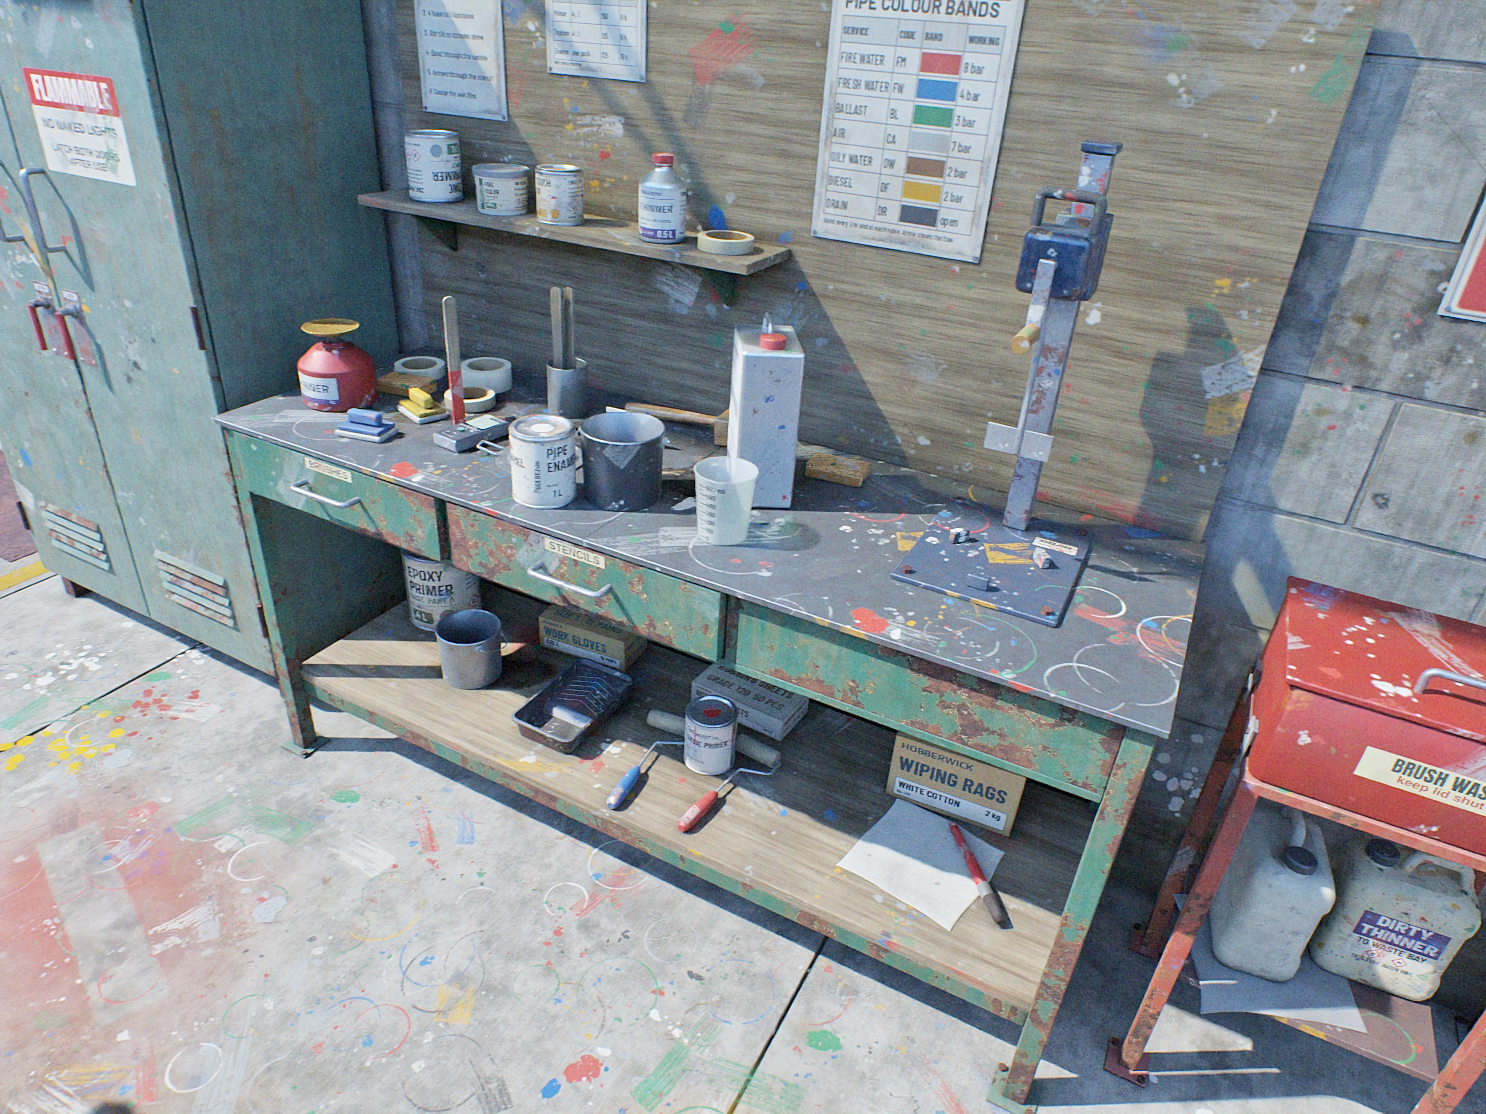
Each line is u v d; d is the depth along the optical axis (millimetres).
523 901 1963
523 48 1889
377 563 2575
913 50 1555
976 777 1865
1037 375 1528
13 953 1775
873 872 1795
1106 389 1641
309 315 2160
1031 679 1287
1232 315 1503
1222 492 1664
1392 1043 1508
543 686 2225
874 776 2028
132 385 2138
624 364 2097
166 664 2566
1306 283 1475
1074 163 1518
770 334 1572
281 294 2080
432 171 1945
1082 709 1249
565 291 1902
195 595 2389
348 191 2159
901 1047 1731
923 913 1720
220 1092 1577
